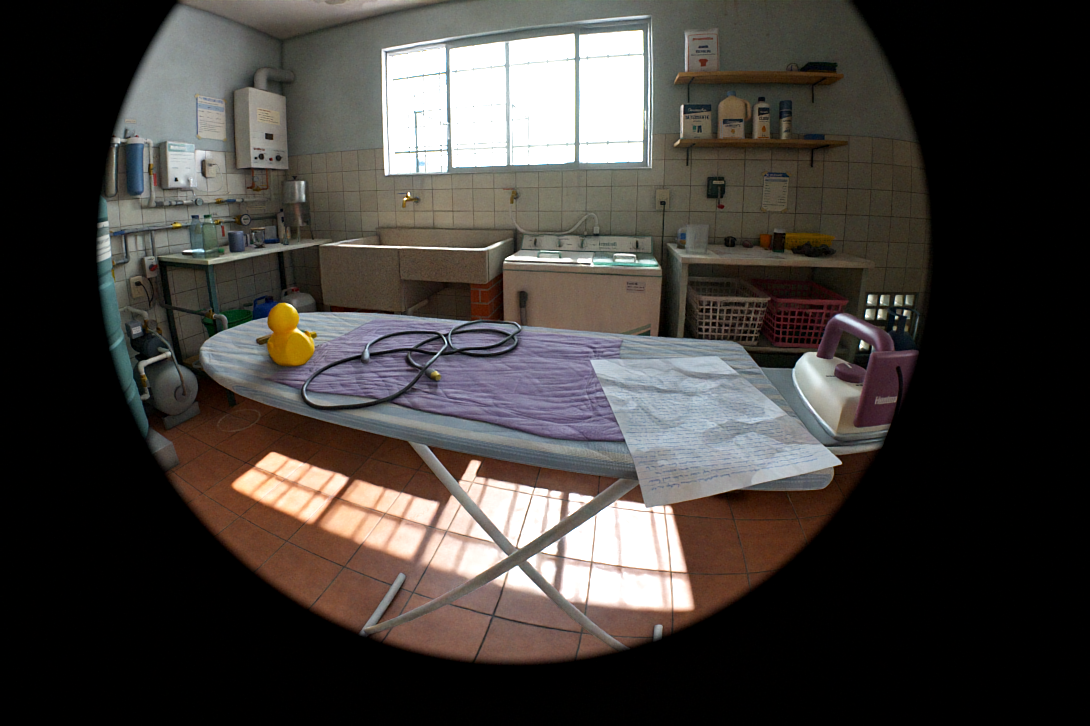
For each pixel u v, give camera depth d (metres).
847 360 1.543
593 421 0.418
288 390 0.481
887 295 1.866
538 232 2.277
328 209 2.738
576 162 2.266
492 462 1.527
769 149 1.917
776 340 1.712
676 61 1.985
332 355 0.599
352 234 2.709
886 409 0.332
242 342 0.641
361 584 0.936
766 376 0.506
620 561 1.033
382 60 2.464
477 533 1.160
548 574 1.001
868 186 1.789
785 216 1.941
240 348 0.613
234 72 2.299
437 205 2.491
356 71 2.522
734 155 1.972
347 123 2.597
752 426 0.388
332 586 0.912
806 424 0.405
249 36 2.373
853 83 1.736
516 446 0.380
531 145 2.408
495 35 2.281
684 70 1.981
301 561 0.985
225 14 2.105
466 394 0.482
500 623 0.839
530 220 2.334
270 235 2.698
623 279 1.759
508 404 0.458
